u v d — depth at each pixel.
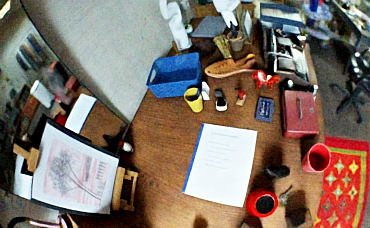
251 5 1.041
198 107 0.679
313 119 0.494
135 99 0.806
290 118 0.525
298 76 0.682
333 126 1.132
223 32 1.027
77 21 0.374
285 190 0.451
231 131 0.630
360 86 0.785
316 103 0.593
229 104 0.704
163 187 0.564
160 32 0.906
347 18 1.015
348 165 0.872
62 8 0.286
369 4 1.177
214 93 0.755
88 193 0.373
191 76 0.842
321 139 0.504
